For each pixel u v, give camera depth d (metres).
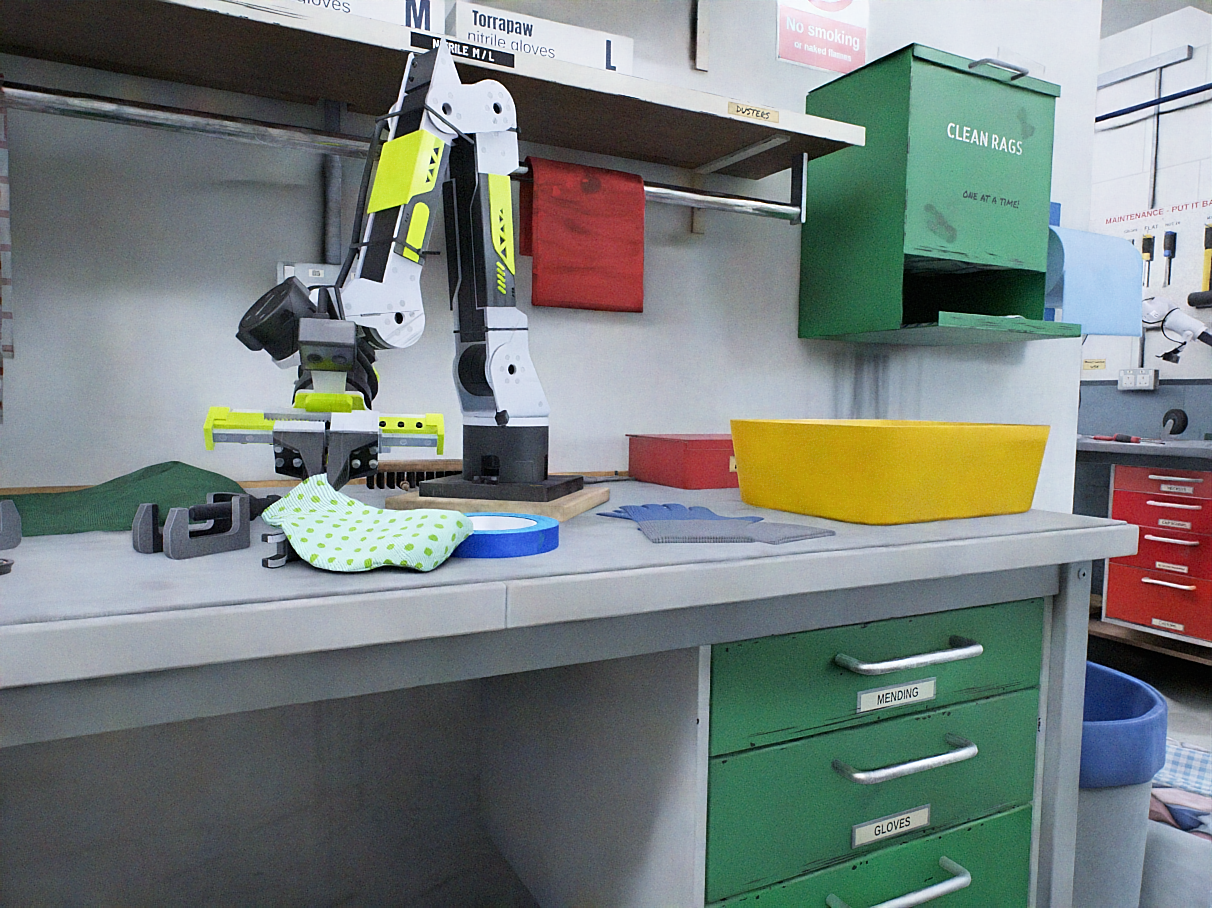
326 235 1.107
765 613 0.721
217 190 1.059
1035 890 0.933
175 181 1.037
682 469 1.142
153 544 0.629
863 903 0.809
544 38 1.045
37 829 1.020
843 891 0.795
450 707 1.253
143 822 1.073
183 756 1.089
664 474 1.183
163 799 1.082
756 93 1.426
